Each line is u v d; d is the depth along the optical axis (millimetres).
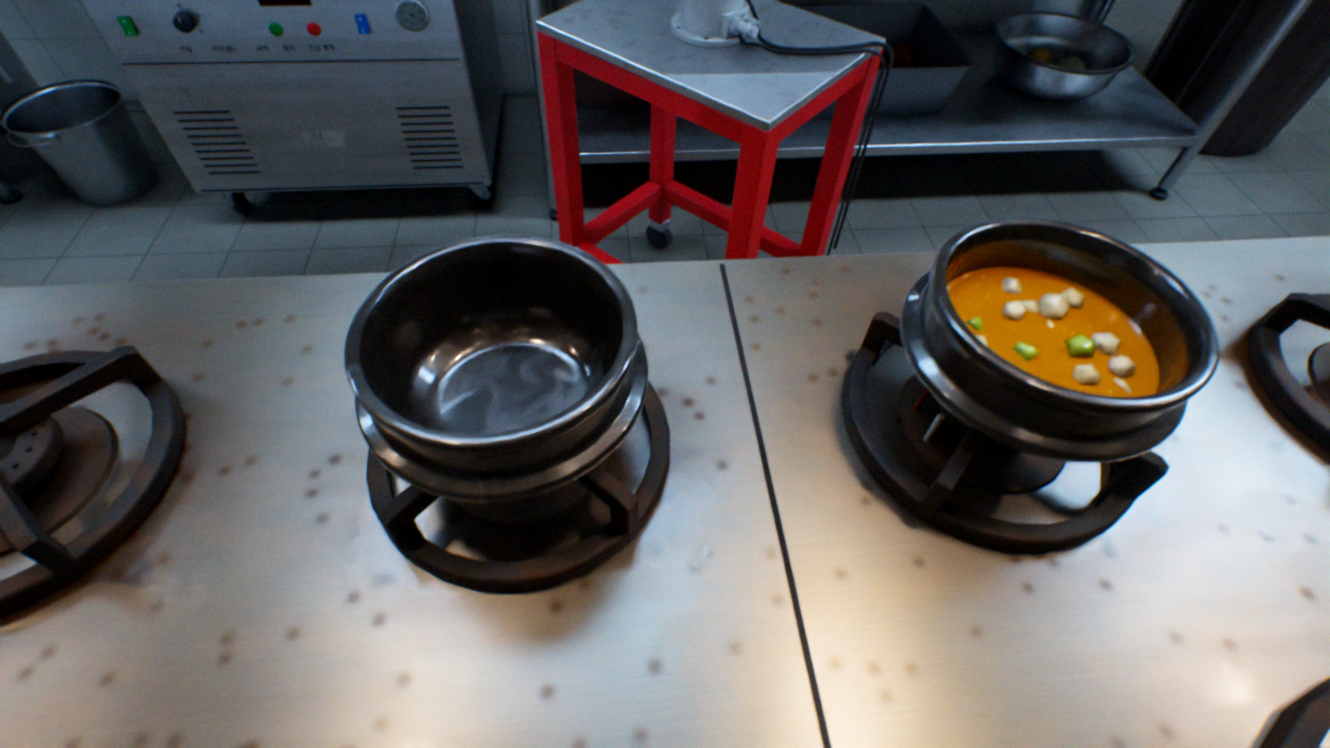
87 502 391
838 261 547
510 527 389
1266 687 345
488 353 403
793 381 465
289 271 1648
